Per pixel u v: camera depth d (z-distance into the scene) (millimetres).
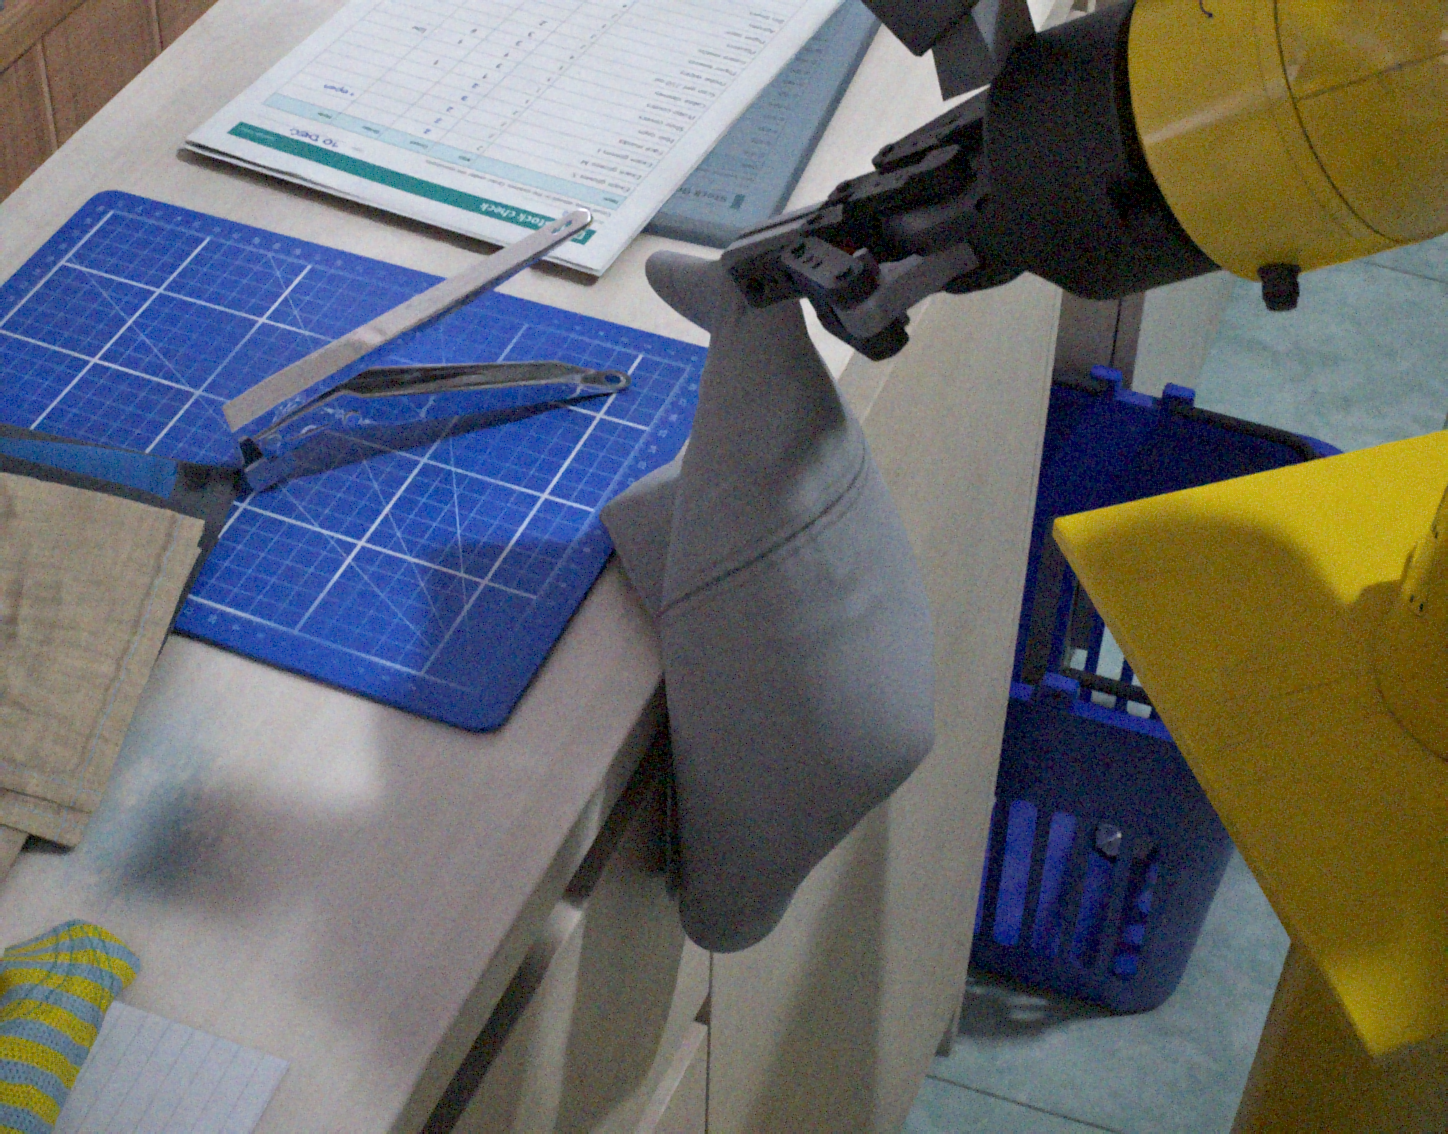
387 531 903
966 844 1638
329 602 873
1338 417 2484
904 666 799
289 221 1062
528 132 1104
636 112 1116
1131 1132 1806
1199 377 2536
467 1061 779
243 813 798
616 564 895
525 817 799
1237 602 1141
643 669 853
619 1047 922
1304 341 2583
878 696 793
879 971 1442
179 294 1015
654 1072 984
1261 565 1161
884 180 698
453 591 878
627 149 1092
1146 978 1859
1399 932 981
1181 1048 1868
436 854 786
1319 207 581
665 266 822
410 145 1096
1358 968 967
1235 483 1208
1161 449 1941
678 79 1138
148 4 1284
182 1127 697
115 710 817
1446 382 2528
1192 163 593
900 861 1406
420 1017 733
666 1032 985
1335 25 562
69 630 840
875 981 1438
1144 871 2011
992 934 1892
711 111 1116
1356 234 586
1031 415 1439
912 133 744
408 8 1189
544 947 817
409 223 1061
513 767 816
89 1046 705
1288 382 2529
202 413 955
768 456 771
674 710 833
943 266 662
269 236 1047
